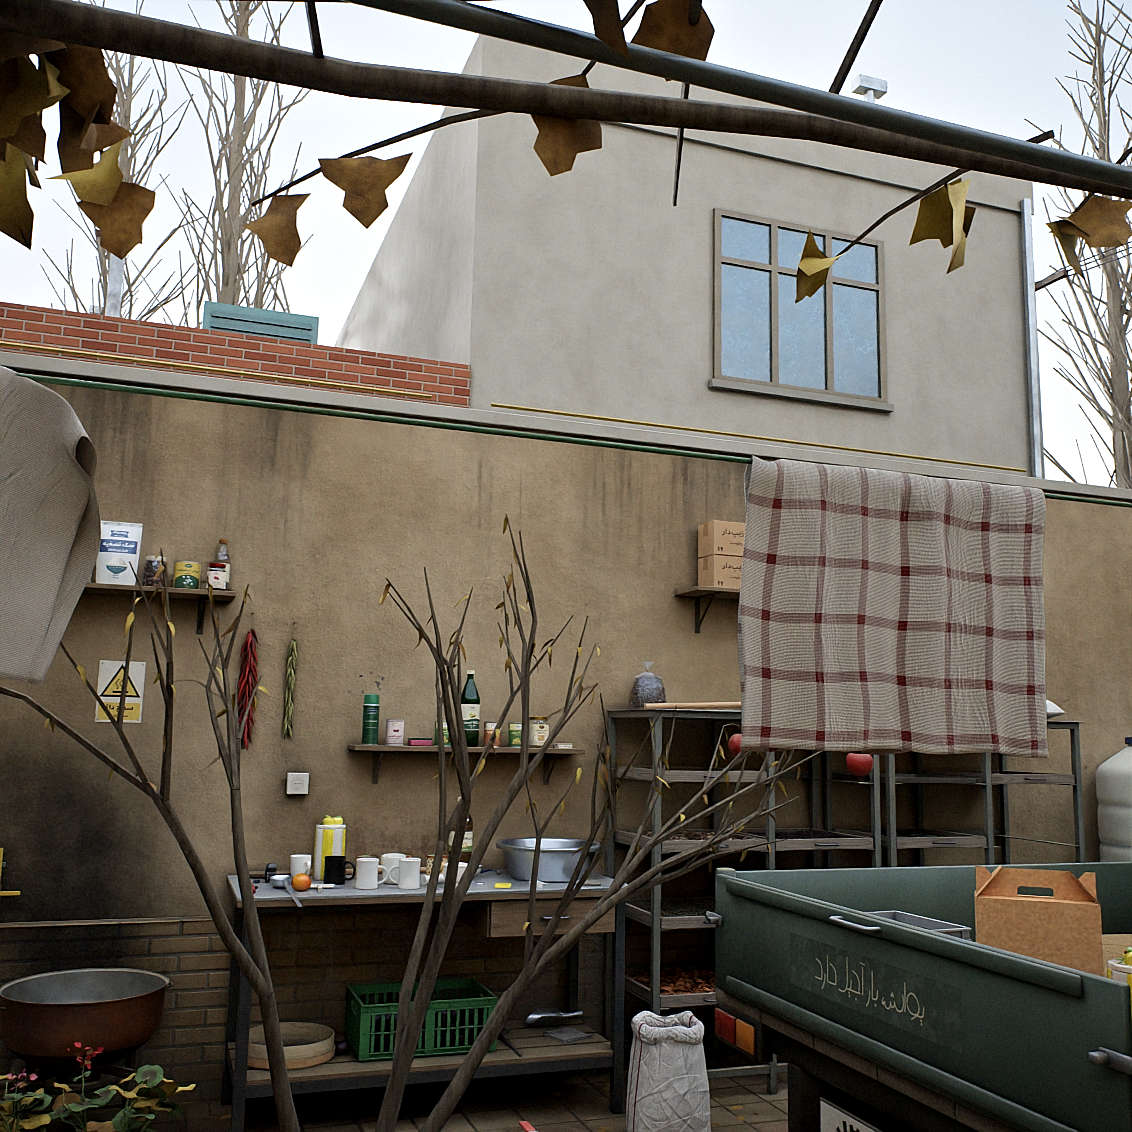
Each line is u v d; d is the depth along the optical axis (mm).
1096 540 6151
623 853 4960
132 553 4275
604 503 5159
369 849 4584
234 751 2896
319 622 4639
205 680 4453
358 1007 4081
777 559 1141
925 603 1187
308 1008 4420
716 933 3061
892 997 2327
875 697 1156
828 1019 2537
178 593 4286
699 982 4642
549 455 5096
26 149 1333
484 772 4793
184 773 4380
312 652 4612
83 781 4253
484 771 4793
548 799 4875
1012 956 2016
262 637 4552
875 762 4842
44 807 4195
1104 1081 1805
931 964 2220
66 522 940
